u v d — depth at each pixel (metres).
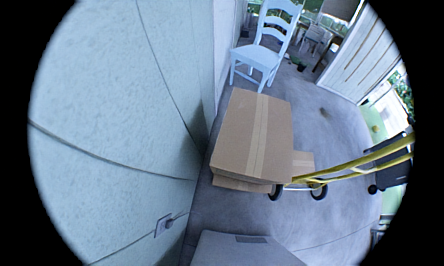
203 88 0.512
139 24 0.098
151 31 0.126
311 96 1.329
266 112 0.401
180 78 0.278
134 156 0.164
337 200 0.664
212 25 0.382
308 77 1.584
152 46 0.145
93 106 0.079
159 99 0.212
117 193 0.120
